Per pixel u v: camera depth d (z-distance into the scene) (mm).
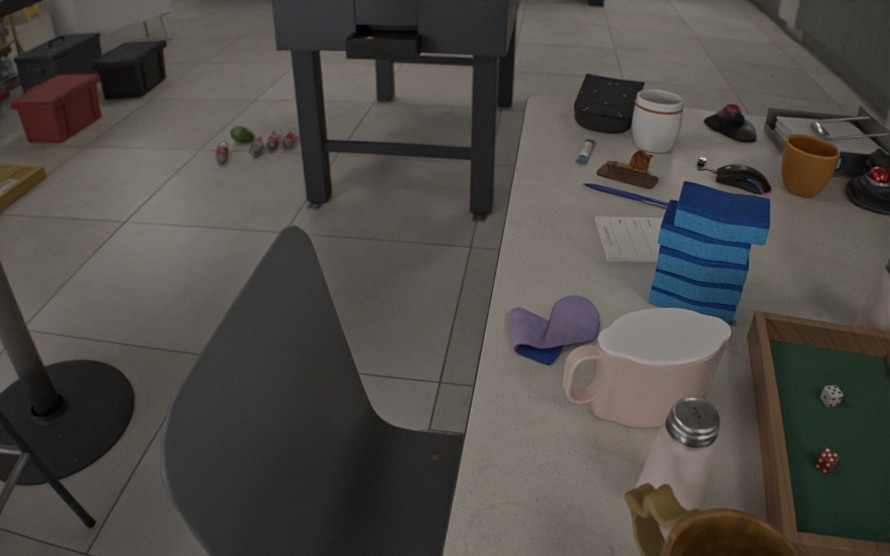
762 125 1256
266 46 4365
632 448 592
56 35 4116
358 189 2603
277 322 725
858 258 859
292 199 2537
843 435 585
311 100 2274
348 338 1866
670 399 589
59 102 2966
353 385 922
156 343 1834
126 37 4813
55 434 1500
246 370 651
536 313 755
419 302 2006
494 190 2602
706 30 4940
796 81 3960
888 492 527
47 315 1929
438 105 3372
